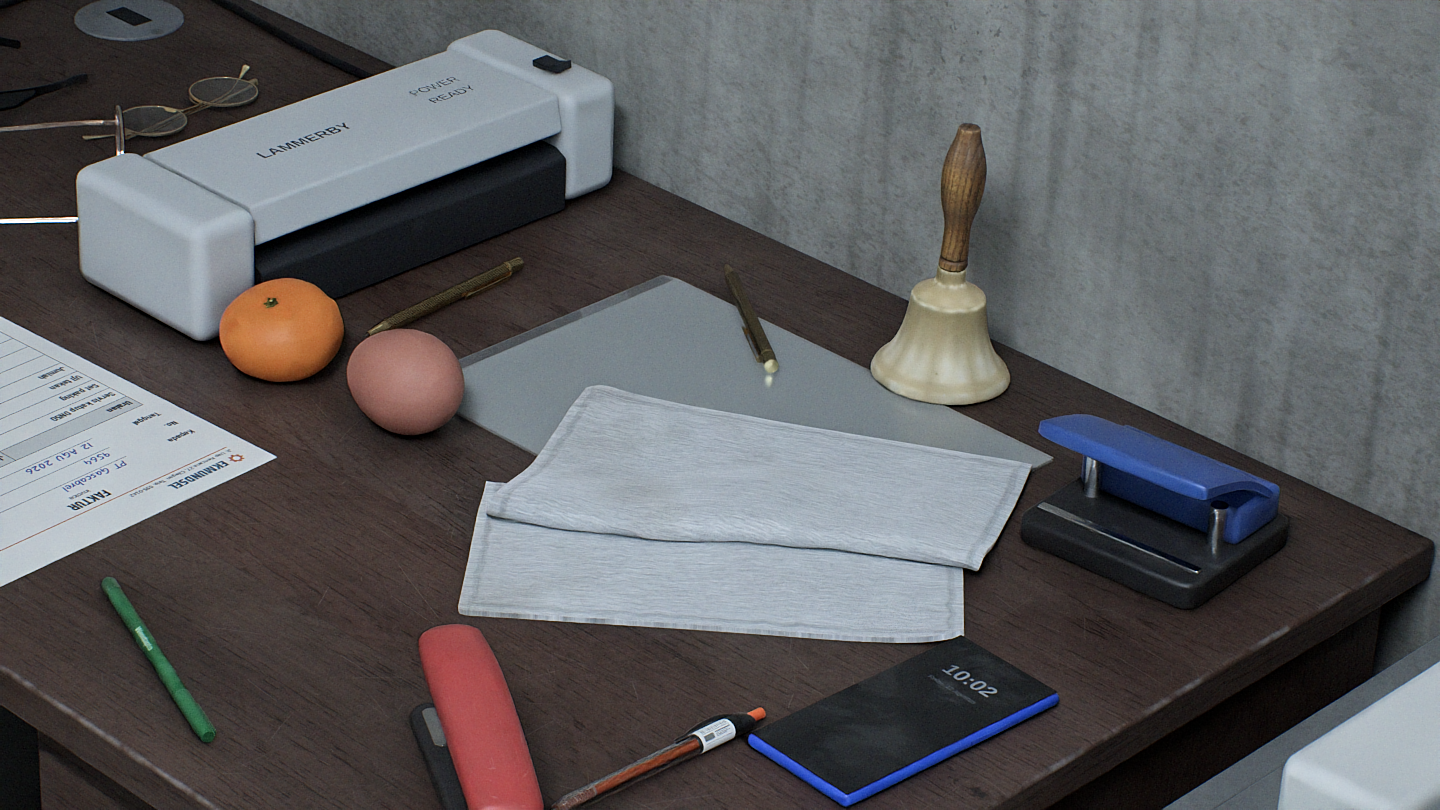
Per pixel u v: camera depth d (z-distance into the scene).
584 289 2.286
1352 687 2.078
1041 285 2.218
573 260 2.321
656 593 1.970
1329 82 2.020
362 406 2.098
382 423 2.094
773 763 1.840
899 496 2.054
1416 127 1.989
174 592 1.954
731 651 1.929
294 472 2.071
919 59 2.229
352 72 2.553
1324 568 2.032
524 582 1.973
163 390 2.147
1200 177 2.105
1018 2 2.159
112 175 2.211
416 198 2.289
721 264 2.326
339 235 2.244
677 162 2.409
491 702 1.774
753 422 2.134
